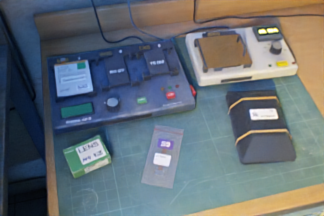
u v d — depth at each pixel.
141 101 0.712
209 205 0.624
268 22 0.926
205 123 0.727
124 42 0.869
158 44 0.808
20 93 0.944
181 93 0.733
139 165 0.667
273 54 0.801
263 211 0.623
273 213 0.628
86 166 0.635
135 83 0.735
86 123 0.687
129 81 0.738
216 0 0.888
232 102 0.725
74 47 0.854
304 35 0.900
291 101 0.766
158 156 0.673
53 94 0.723
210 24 0.916
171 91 0.736
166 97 0.726
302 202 0.635
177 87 0.741
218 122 0.729
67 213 0.609
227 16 0.937
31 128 1.077
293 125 0.729
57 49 0.849
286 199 0.638
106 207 0.617
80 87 0.720
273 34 0.823
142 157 0.677
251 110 0.686
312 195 0.643
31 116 1.031
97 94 0.726
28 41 0.893
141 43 0.826
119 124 0.720
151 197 0.630
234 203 0.628
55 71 0.744
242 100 0.703
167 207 0.620
